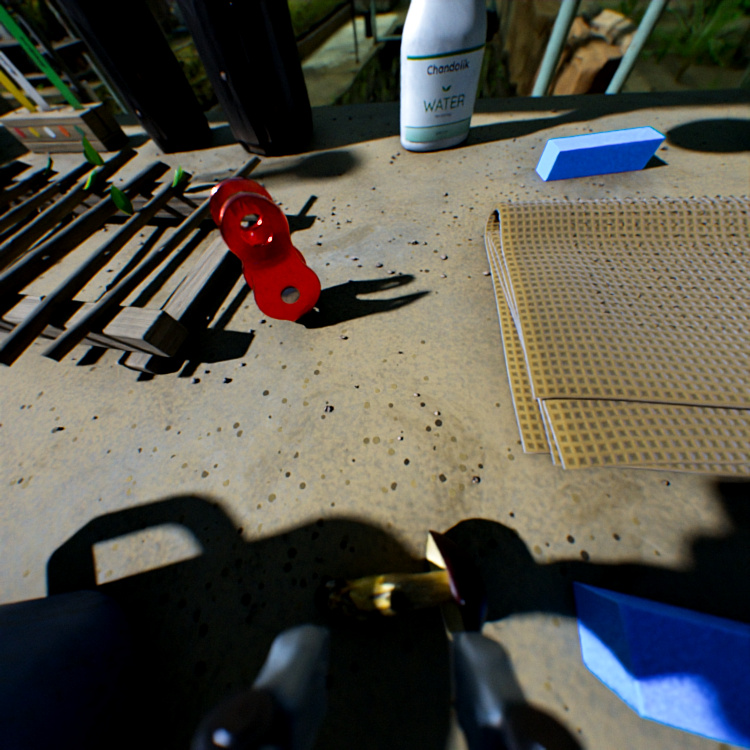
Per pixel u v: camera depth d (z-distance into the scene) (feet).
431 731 0.283
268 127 0.969
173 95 1.027
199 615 0.349
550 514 0.373
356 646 0.322
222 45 0.794
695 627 0.249
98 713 0.273
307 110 1.028
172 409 0.512
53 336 0.553
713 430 0.358
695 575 0.327
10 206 0.896
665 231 0.529
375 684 0.304
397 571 0.355
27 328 0.461
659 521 0.358
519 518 0.374
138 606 0.360
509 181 0.822
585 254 0.531
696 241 0.518
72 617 0.302
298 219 0.816
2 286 0.530
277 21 0.811
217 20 0.754
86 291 0.723
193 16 0.761
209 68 0.861
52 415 0.528
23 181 0.798
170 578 0.373
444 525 0.377
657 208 0.537
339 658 0.318
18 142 1.454
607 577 0.333
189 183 0.749
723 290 0.462
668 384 0.377
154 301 0.678
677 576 0.328
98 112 1.184
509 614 0.324
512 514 0.377
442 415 0.460
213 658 0.327
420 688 0.300
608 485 0.384
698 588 0.321
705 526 0.351
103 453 0.477
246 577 0.366
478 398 0.470
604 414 0.381
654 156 0.825
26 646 0.253
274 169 1.007
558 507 0.376
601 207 0.552
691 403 0.366
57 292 0.499
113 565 0.387
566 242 0.545
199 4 0.734
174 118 1.070
